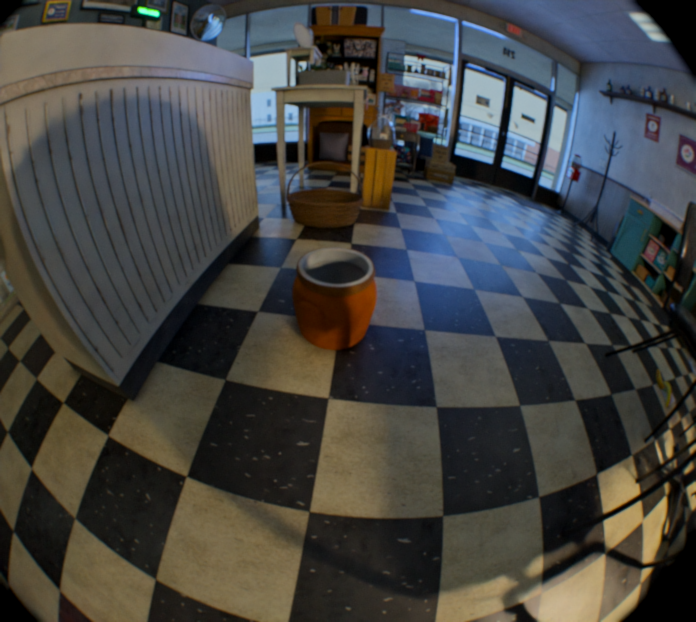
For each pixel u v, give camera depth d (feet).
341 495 1.494
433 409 2.044
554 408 1.874
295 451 1.758
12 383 1.497
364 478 1.597
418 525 1.274
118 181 1.448
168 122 1.779
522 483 1.367
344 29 5.872
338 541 1.216
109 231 1.488
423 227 5.229
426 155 10.621
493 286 3.584
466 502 1.358
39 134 0.548
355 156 4.908
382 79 7.883
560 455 1.458
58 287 1.057
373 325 2.864
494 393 2.122
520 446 1.643
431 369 2.391
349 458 1.726
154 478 1.394
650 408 1.360
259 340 2.640
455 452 1.708
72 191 1.021
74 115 0.758
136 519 1.070
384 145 5.136
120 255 1.671
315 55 4.145
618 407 1.623
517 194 11.207
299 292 2.294
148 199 1.875
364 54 6.744
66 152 0.842
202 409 1.966
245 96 3.049
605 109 4.307
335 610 0.777
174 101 1.724
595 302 3.417
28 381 1.647
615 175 5.394
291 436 1.856
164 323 2.423
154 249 2.114
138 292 1.964
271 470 1.622
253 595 0.827
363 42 6.371
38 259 0.854
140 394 1.976
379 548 1.162
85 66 0.572
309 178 8.520
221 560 1.009
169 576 0.784
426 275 3.713
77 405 1.686
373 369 2.397
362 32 5.910
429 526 1.256
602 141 5.518
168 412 1.889
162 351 2.403
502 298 3.346
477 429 1.848
